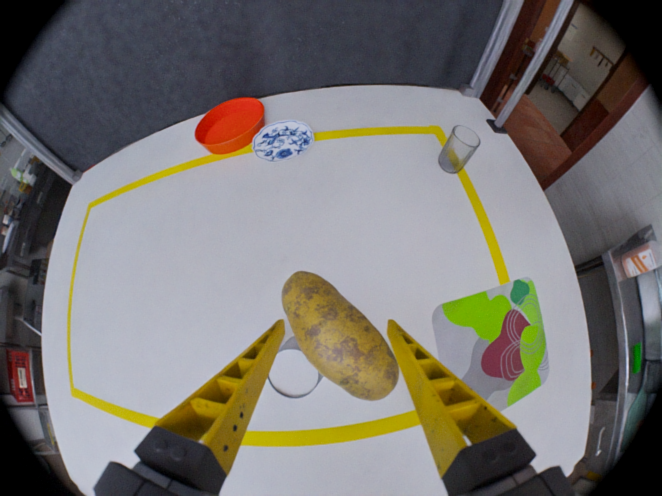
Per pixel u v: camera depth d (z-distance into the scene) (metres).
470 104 0.548
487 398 0.269
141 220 0.421
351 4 0.329
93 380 0.274
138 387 0.284
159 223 0.414
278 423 0.277
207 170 0.460
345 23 0.382
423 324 0.329
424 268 0.362
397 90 0.559
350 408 0.285
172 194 0.442
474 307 0.331
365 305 0.344
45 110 0.222
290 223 0.400
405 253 0.373
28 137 0.222
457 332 0.318
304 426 0.275
